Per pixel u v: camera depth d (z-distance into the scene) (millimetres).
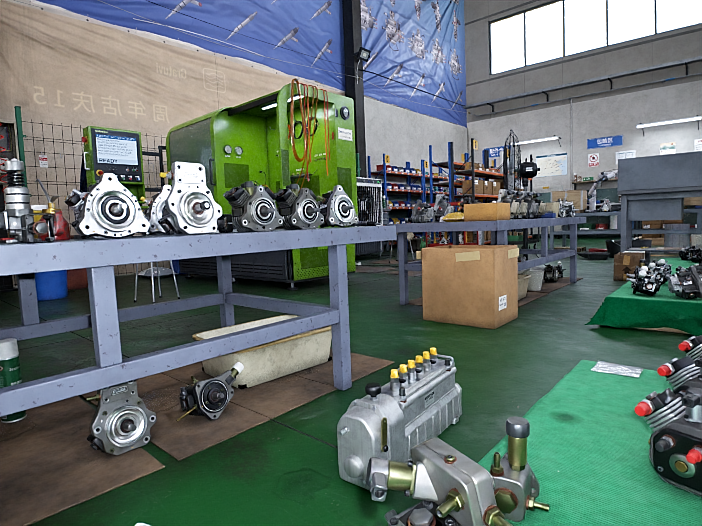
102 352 908
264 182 4772
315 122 4263
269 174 4800
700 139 9278
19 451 1107
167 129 6119
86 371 890
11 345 1281
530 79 11523
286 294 3621
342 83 8783
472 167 7802
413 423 1034
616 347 1826
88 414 1332
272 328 1245
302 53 7587
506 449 777
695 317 1905
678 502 604
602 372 1133
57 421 1286
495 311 2213
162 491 934
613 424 847
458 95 12353
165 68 6060
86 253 869
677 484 633
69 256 846
